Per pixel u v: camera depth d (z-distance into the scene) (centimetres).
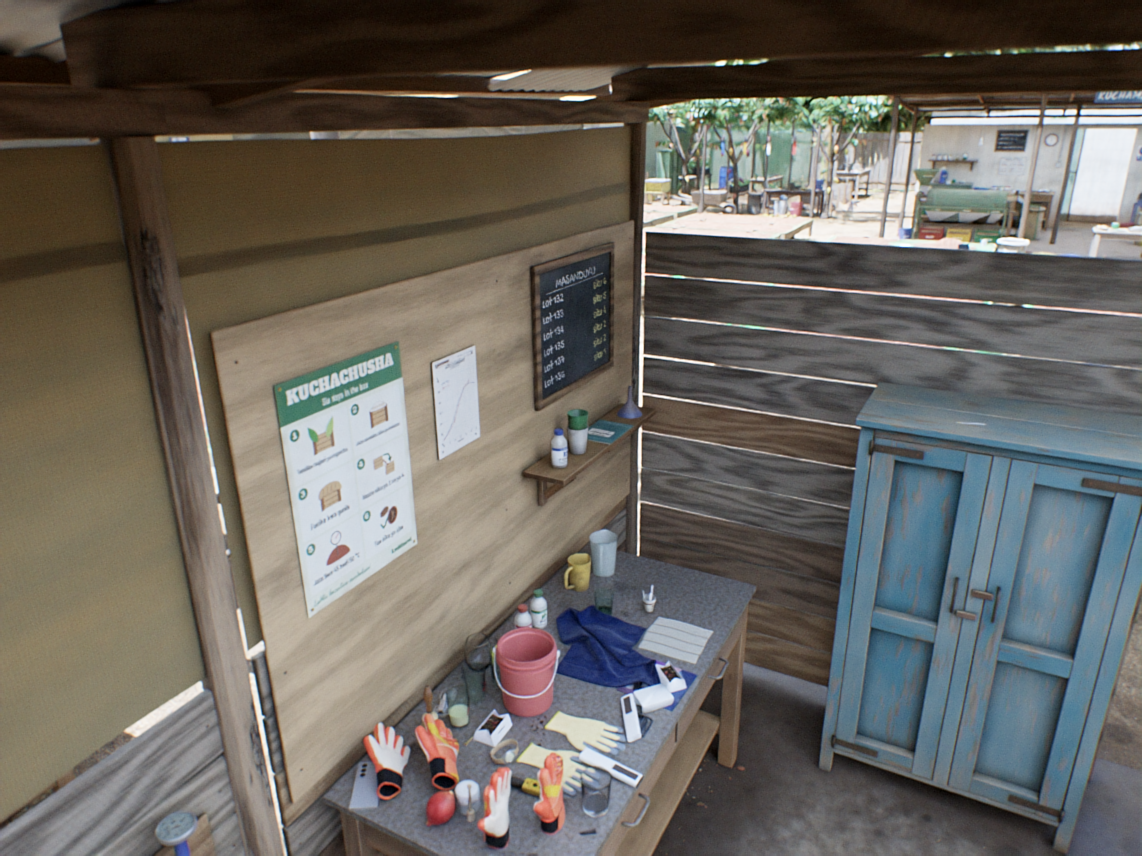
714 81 300.8
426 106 206.3
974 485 259.8
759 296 319.5
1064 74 250.5
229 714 181.0
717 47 89.3
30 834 146.9
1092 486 243.2
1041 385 281.7
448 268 227.5
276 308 178.7
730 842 290.3
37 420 137.3
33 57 156.4
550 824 196.7
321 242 187.0
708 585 302.6
